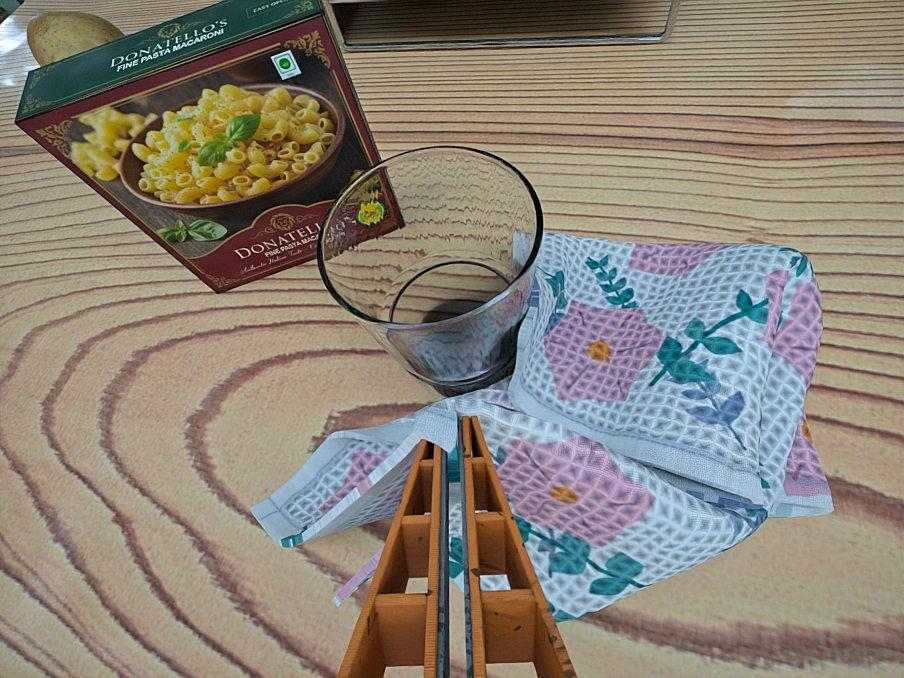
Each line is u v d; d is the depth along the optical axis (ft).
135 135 0.628
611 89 1.031
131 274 1.015
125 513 0.757
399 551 0.282
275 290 0.924
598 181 0.914
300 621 0.640
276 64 0.606
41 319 0.998
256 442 0.777
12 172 1.284
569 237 0.809
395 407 0.764
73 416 0.865
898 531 0.573
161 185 0.702
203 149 0.674
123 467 0.797
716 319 0.612
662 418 0.569
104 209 1.138
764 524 0.601
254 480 0.746
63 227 1.132
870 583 0.555
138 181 0.685
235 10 0.608
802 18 1.033
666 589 0.586
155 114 0.613
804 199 0.816
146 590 0.694
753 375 0.564
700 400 0.559
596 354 0.704
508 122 1.037
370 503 0.470
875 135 0.854
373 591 0.242
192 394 0.843
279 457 0.757
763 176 0.853
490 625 0.243
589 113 1.007
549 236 0.799
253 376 0.839
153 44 0.603
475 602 0.233
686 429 0.545
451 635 0.602
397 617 0.240
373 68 1.223
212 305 0.934
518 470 0.473
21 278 1.071
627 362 0.672
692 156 0.903
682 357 0.606
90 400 0.876
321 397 0.796
